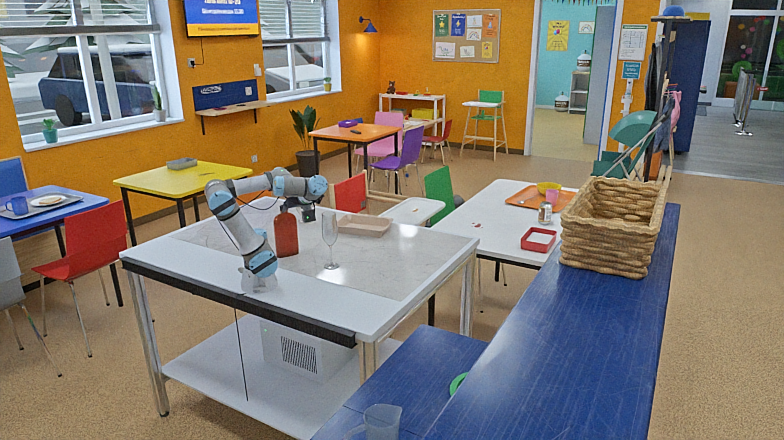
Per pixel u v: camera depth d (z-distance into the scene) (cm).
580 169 664.0
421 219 274.0
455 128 778.3
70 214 298.2
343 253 212.7
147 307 225.3
